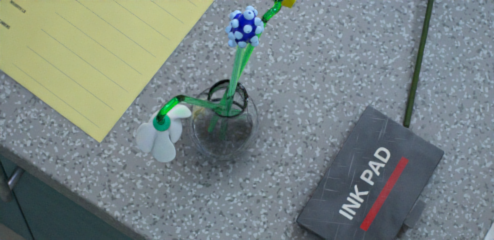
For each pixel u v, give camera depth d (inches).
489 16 40.88
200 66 39.56
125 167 38.43
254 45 29.77
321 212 37.92
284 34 40.10
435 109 39.78
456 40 40.53
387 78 39.95
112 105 38.94
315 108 39.47
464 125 39.71
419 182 38.44
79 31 39.55
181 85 39.33
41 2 39.73
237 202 38.40
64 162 38.31
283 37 40.07
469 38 40.59
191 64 39.56
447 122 39.69
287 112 39.36
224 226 38.15
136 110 38.98
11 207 61.26
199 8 40.10
